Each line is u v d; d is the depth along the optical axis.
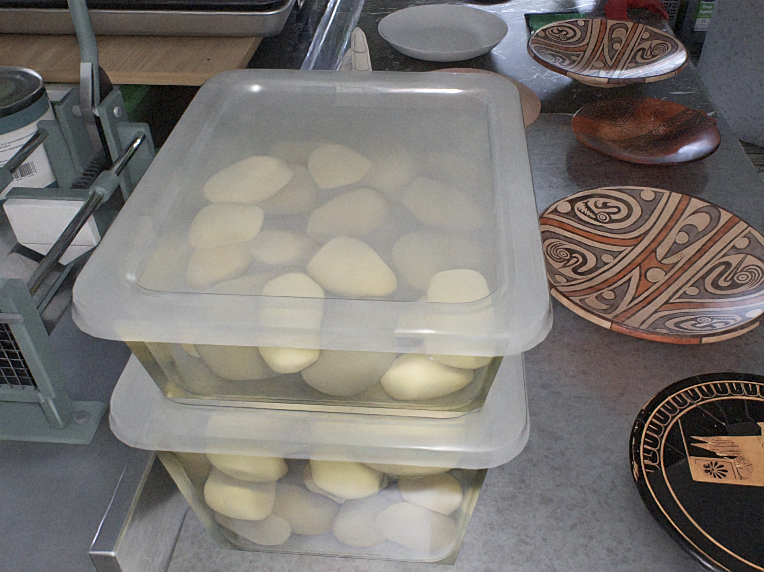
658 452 0.662
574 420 0.709
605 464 0.668
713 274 0.840
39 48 1.113
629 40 1.376
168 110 1.244
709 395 0.714
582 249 0.878
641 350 0.783
